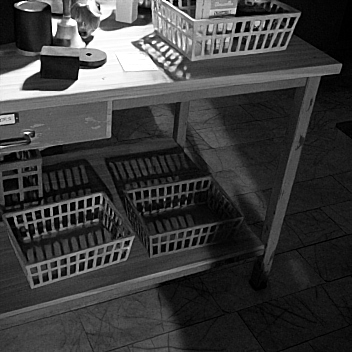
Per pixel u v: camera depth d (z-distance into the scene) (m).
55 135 1.119
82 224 1.661
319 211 2.180
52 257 1.394
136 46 1.302
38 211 1.691
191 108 2.823
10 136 1.076
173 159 2.026
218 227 1.714
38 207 1.557
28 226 1.635
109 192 1.817
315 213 2.166
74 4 1.290
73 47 1.241
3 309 1.366
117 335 1.578
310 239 2.027
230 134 2.634
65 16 1.226
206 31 1.224
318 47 3.700
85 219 1.659
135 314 1.649
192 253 1.606
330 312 1.733
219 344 1.586
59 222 1.619
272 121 2.789
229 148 2.523
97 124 1.149
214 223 1.577
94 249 1.447
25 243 1.568
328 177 2.397
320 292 1.803
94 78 1.131
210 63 1.259
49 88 1.072
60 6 1.415
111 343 1.552
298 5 3.397
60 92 1.062
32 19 1.147
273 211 1.606
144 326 1.614
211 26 1.283
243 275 1.834
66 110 1.099
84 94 1.078
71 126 1.124
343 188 2.335
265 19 1.279
